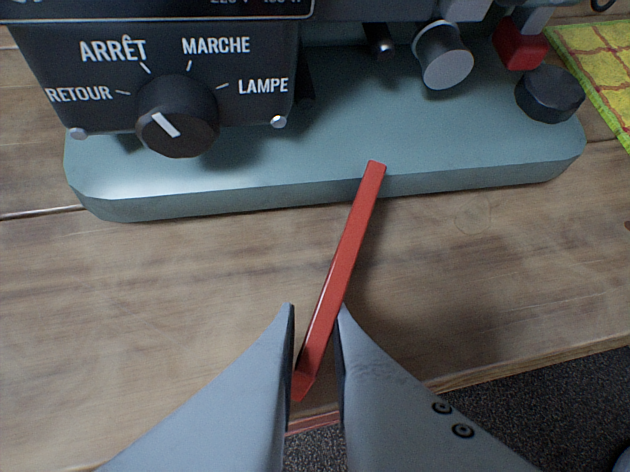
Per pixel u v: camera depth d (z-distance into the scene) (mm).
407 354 223
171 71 155
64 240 229
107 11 131
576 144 248
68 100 158
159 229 239
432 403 107
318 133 224
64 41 137
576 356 910
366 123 231
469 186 252
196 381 205
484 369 226
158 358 208
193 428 98
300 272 237
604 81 337
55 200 239
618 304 251
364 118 233
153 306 219
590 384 974
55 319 210
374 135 228
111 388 199
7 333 205
